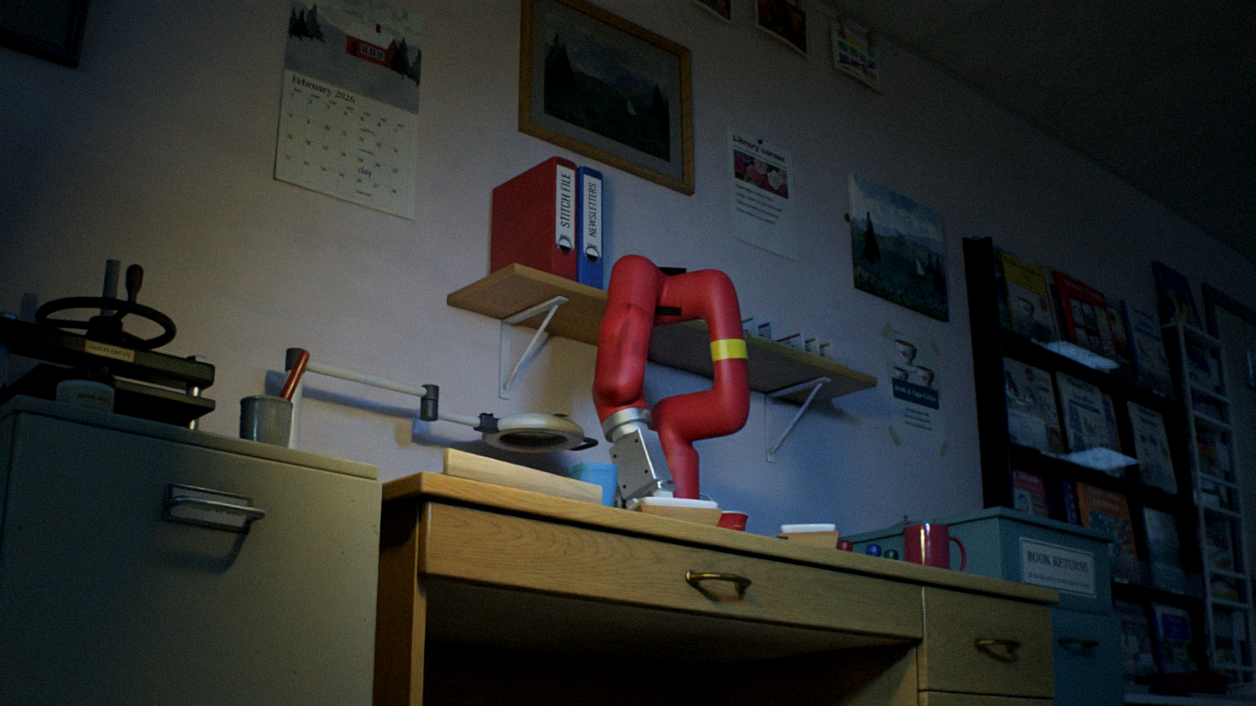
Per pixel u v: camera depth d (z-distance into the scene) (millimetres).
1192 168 4187
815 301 3123
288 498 1525
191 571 1434
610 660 2472
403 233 2451
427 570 1628
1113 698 2748
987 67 3685
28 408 1380
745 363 2234
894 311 3307
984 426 3408
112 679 1354
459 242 2524
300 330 2277
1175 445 4021
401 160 2480
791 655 2374
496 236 2540
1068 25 3447
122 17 2195
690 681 2580
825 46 3390
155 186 2169
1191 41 3467
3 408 1405
